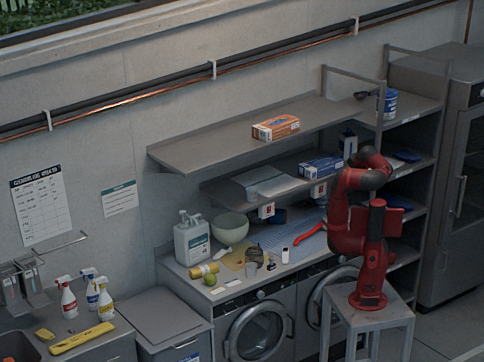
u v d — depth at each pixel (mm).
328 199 4590
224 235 4325
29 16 7896
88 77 3678
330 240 3912
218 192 4271
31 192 3841
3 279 3918
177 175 4231
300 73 4282
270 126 3934
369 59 4473
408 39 4540
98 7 7866
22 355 4159
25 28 7564
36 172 3798
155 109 3948
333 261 4330
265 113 4272
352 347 3947
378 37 4422
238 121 4228
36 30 3550
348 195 4926
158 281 4531
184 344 3929
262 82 4188
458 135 4274
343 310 3981
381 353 4851
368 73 4525
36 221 3941
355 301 4010
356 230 3811
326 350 4426
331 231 3872
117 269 4364
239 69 4072
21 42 3544
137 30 3632
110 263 4318
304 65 4267
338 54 4343
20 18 7719
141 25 3628
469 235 4824
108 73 3718
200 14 3749
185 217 4411
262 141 3945
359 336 4829
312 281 4336
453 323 5001
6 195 3788
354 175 3619
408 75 4431
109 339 3869
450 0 4484
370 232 3740
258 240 4429
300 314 4434
